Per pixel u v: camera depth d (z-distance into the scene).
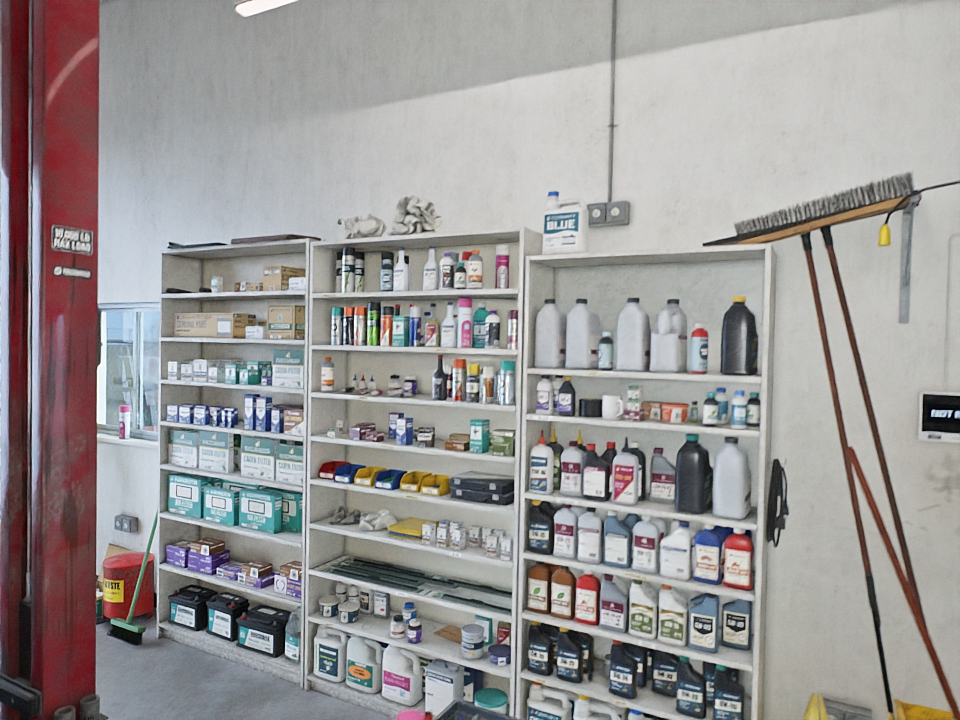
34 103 2.167
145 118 4.510
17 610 2.305
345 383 3.671
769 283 2.377
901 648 2.451
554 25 3.078
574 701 2.930
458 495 3.060
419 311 3.161
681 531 2.566
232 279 4.112
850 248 2.515
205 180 4.230
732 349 2.480
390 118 3.532
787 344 2.623
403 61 3.487
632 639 2.629
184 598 3.993
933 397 2.374
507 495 3.052
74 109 2.229
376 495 3.597
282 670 3.588
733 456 2.462
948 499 2.377
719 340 2.739
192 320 3.922
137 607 4.251
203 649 3.891
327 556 3.579
